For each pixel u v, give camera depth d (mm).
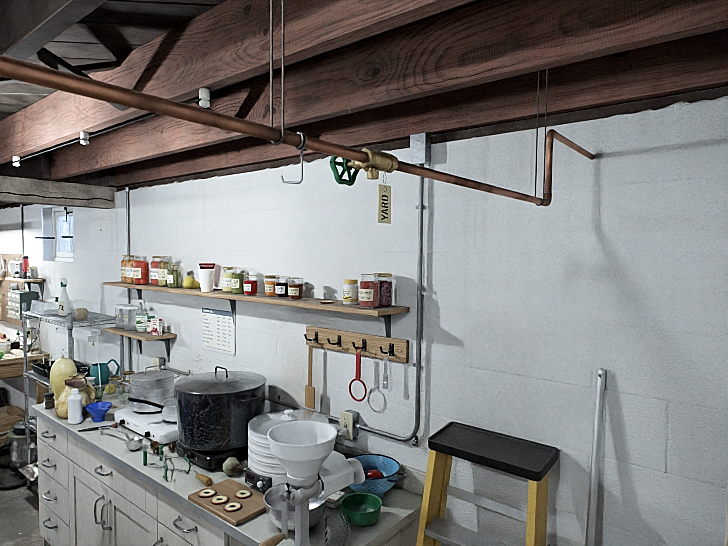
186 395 2114
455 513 1853
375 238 2049
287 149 2334
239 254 2639
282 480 1900
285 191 2390
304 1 1086
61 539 2807
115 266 3579
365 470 2020
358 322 2125
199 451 2157
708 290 1331
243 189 2598
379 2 957
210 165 2738
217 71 1300
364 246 2089
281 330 2445
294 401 2402
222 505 1803
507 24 1215
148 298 3286
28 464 3833
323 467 1575
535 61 1175
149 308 3283
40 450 2977
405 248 1955
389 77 1447
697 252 1344
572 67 1509
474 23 1271
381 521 1740
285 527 1462
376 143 2039
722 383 1318
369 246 2071
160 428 2427
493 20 1238
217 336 2783
